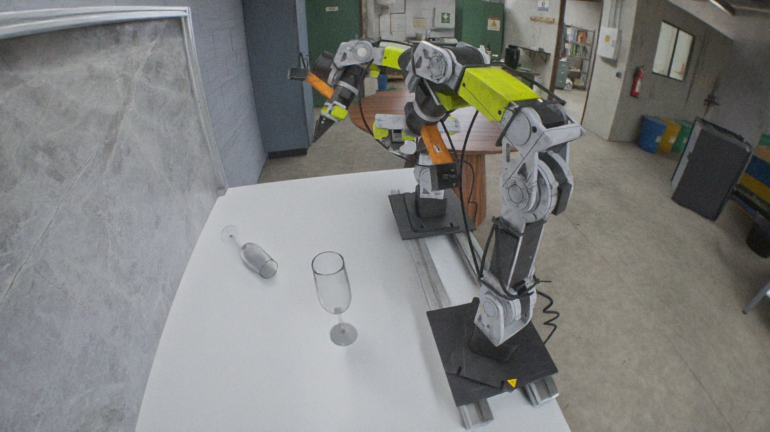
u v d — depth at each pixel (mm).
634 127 3551
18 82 203
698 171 1972
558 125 299
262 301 639
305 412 433
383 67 5805
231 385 460
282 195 1011
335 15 3788
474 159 1833
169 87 662
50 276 262
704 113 3642
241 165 2214
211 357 505
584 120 4022
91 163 377
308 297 655
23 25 178
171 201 676
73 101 320
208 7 1454
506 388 414
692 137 2163
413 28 5799
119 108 454
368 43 579
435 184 469
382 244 805
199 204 849
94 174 385
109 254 411
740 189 2062
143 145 552
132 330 433
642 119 3490
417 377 495
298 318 606
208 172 937
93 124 378
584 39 5993
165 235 629
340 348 549
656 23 2600
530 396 432
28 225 232
